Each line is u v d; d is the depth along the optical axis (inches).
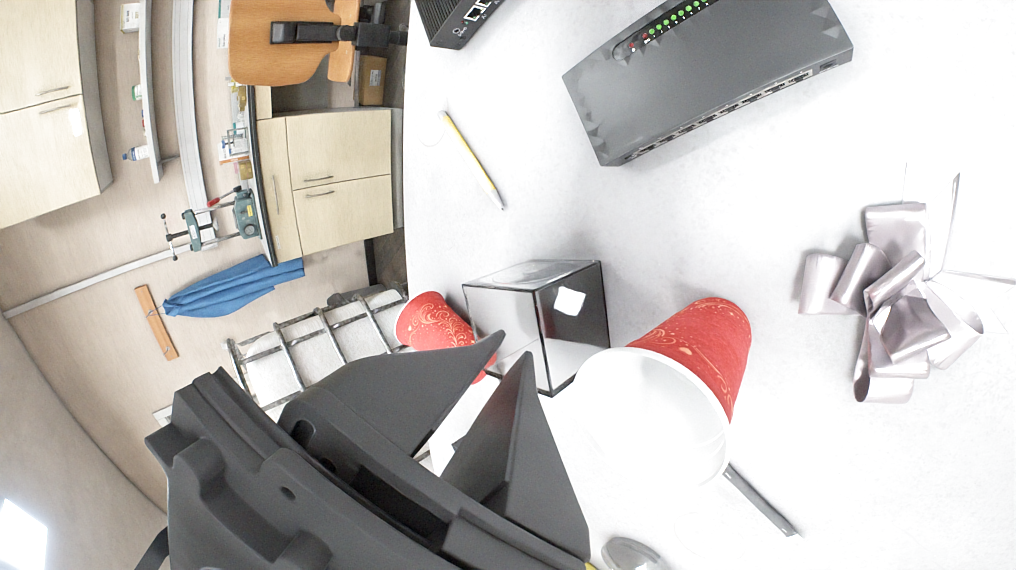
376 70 69.55
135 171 43.19
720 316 7.21
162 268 55.61
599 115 8.04
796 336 7.37
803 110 5.80
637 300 10.17
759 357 8.15
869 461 6.55
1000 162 3.24
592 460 13.92
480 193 13.26
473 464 3.29
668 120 7.01
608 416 7.17
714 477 5.05
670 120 6.98
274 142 51.23
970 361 4.47
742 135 6.86
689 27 5.91
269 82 33.22
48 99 18.29
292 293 88.00
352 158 65.14
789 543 8.65
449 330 14.89
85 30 19.97
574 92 8.25
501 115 11.31
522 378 4.16
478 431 4.03
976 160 3.62
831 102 5.36
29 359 27.53
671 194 8.48
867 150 5.19
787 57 4.97
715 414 6.94
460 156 13.38
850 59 4.63
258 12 26.15
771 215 7.02
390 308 64.37
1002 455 3.84
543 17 8.94
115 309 47.08
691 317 7.07
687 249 8.67
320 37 33.25
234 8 23.48
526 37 9.57
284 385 46.90
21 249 24.00
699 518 10.99
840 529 7.34
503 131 11.48
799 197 6.48
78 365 39.72
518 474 2.56
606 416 7.14
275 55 31.33
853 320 6.33
